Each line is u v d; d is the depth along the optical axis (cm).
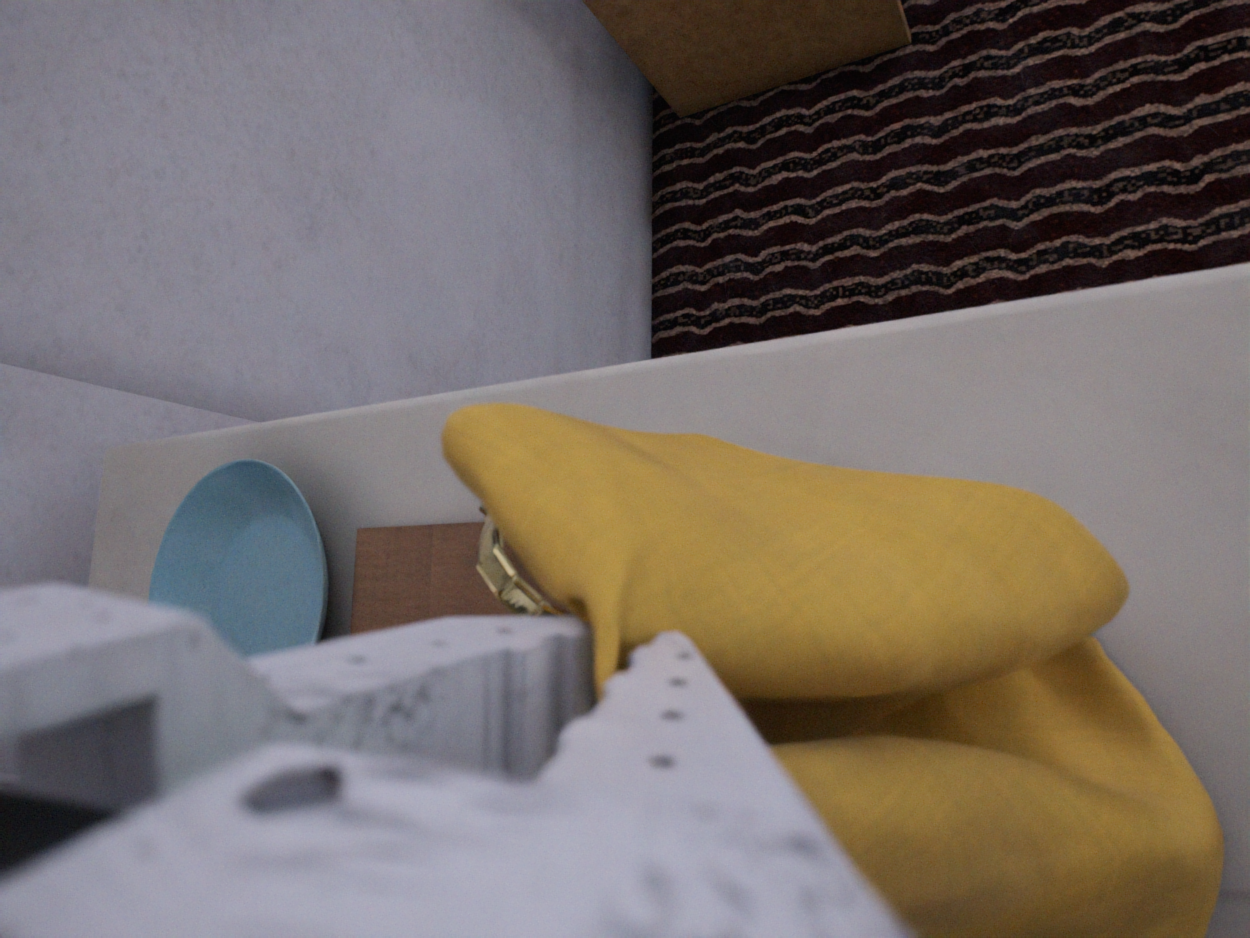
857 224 112.5
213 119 63.3
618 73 123.8
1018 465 21.2
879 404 23.3
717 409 25.9
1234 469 18.9
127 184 57.1
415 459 32.4
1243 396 19.0
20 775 5.7
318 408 70.1
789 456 24.4
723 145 125.5
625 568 9.5
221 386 62.2
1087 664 19.2
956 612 12.4
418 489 32.0
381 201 78.4
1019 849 13.1
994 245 102.8
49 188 52.6
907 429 22.8
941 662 12.2
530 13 103.7
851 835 11.2
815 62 116.7
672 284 126.4
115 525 42.8
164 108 59.9
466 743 7.9
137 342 56.9
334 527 34.2
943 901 12.4
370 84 78.3
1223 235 90.5
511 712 8.4
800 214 117.1
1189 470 19.3
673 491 11.7
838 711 17.2
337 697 6.4
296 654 7.6
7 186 50.5
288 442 36.6
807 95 119.5
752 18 108.1
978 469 21.7
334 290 72.6
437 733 7.5
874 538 12.9
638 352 122.7
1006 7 106.6
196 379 60.5
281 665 7.2
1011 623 12.9
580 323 108.7
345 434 34.7
